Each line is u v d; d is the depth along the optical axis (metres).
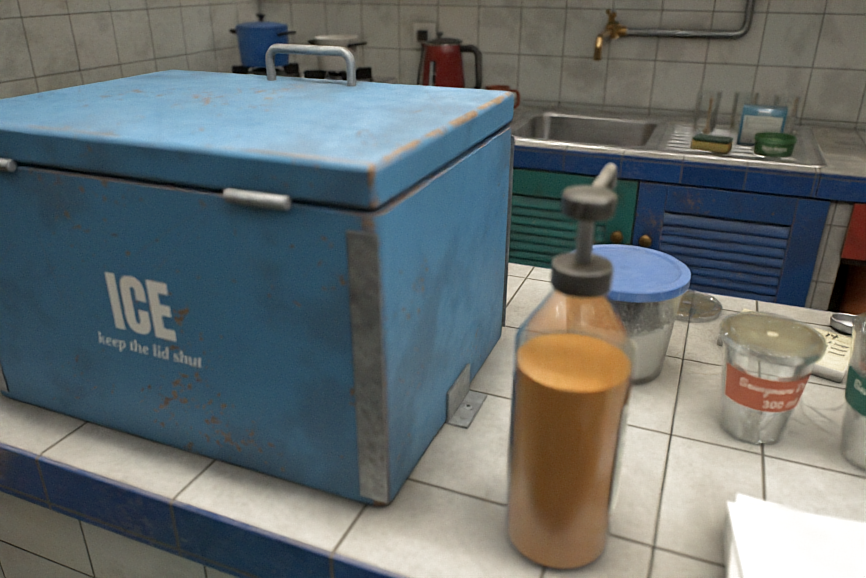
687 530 0.540
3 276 0.626
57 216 0.569
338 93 0.690
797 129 2.072
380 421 0.519
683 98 2.235
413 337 0.549
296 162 0.461
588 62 2.303
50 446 0.634
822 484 0.589
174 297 0.553
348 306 0.490
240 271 0.516
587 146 1.874
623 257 0.752
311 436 0.555
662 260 0.745
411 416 0.573
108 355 0.613
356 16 2.547
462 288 0.647
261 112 0.599
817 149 1.835
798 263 1.740
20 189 0.573
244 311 0.530
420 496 0.575
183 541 0.582
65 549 0.711
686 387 0.725
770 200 1.709
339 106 0.626
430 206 0.538
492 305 0.756
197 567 0.632
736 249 1.787
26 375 0.672
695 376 0.745
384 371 0.509
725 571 0.504
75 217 0.561
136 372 0.607
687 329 0.848
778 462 0.615
